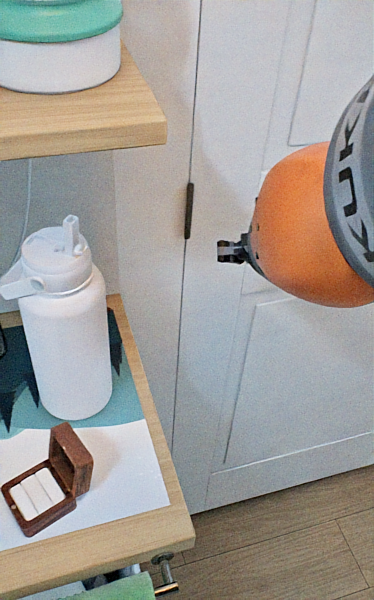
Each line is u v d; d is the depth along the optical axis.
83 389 0.647
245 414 1.248
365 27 0.674
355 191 0.242
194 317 0.957
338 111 0.748
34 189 0.687
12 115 0.404
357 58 0.701
